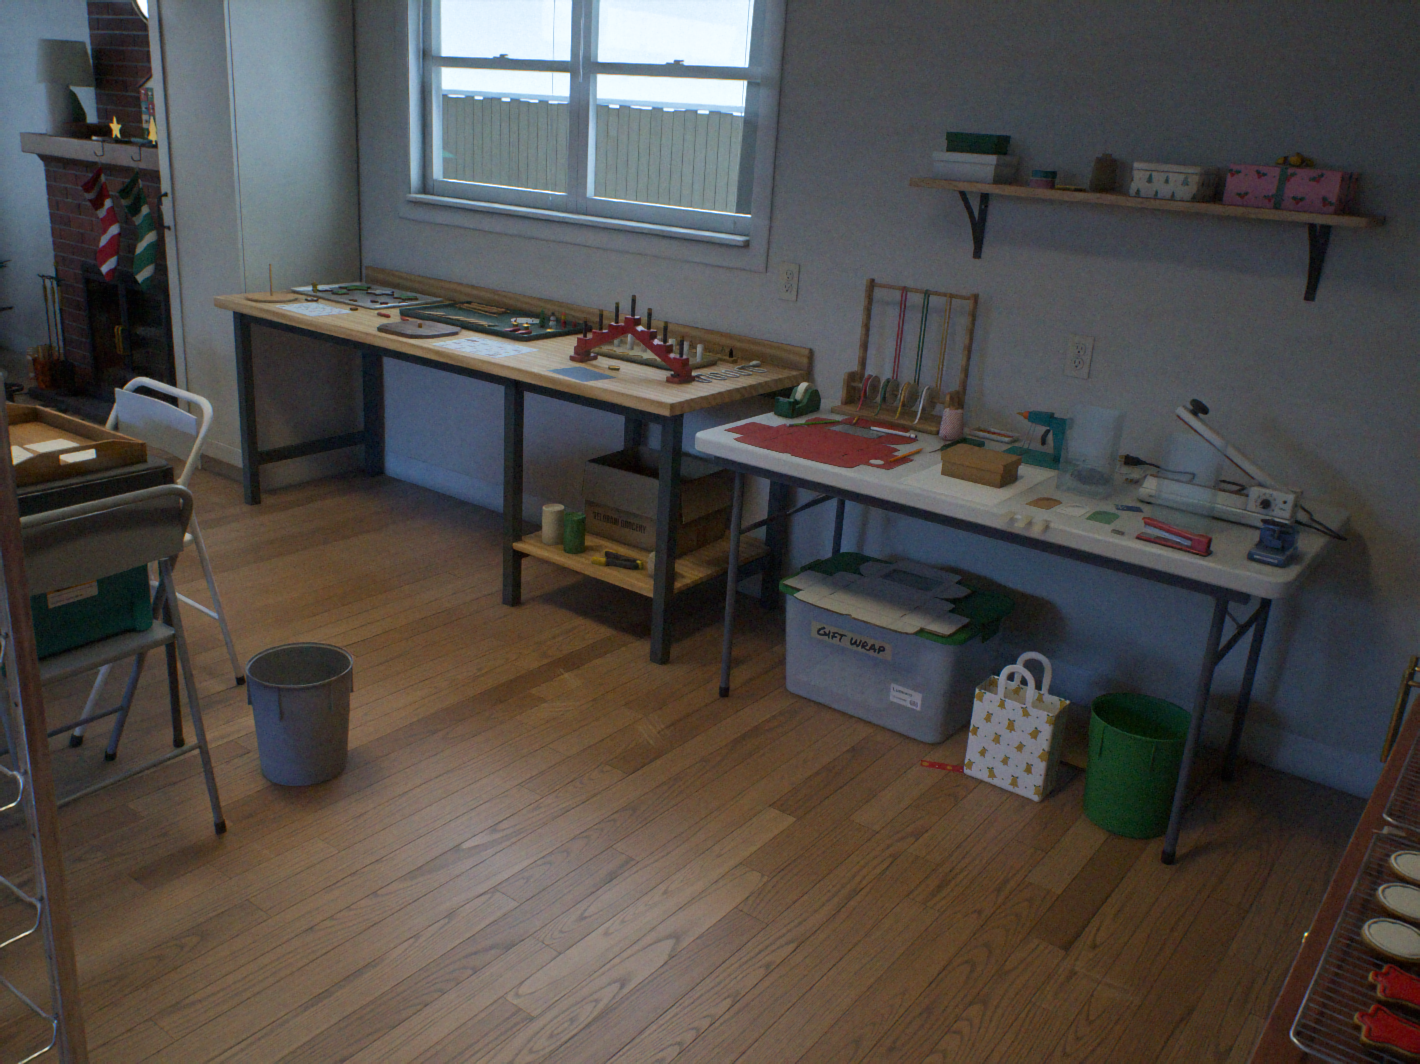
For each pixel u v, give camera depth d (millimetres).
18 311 6890
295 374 4859
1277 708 3167
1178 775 2798
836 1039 2160
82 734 2951
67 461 2684
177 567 4064
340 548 4323
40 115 6264
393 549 4345
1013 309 3357
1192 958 2434
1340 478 2954
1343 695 3061
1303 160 2738
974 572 3610
